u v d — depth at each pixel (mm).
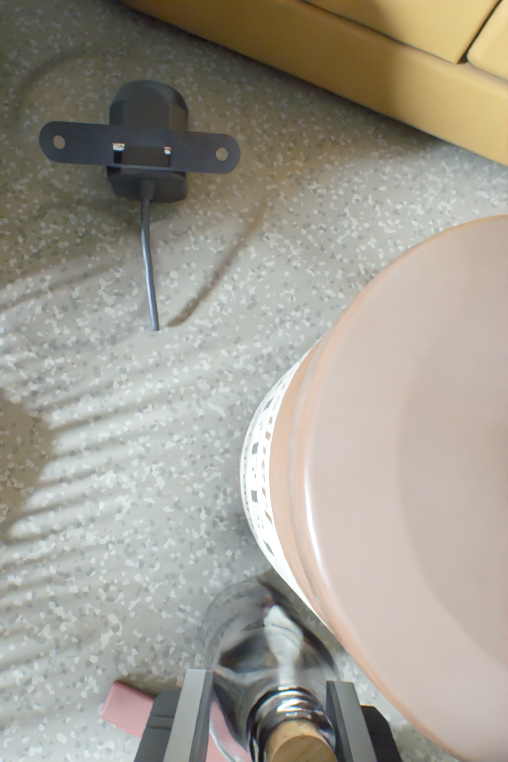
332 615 85
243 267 234
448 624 82
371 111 255
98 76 245
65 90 242
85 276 226
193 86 249
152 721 120
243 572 209
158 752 110
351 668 206
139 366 221
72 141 187
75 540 205
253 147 245
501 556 85
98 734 193
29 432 211
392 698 82
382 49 213
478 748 81
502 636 82
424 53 210
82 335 221
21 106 238
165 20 243
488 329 92
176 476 214
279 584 209
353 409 89
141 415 217
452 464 87
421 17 195
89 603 202
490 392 90
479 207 251
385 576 84
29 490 207
